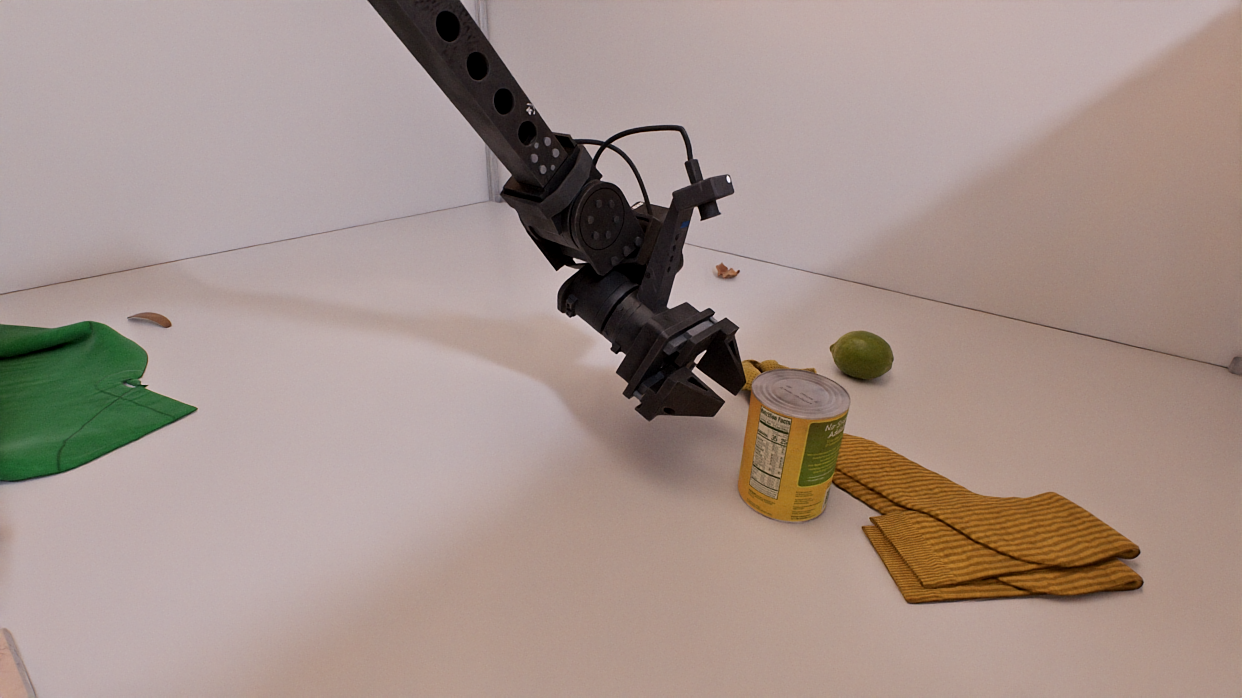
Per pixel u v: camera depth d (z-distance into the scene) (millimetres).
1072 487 523
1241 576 435
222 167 1012
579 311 520
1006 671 359
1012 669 360
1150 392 688
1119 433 606
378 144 1220
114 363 656
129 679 337
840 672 355
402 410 601
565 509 476
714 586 410
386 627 373
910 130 882
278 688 335
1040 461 557
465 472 514
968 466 546
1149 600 412
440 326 791
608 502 485
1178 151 715
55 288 868
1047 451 572
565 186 425
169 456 521
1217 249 723
